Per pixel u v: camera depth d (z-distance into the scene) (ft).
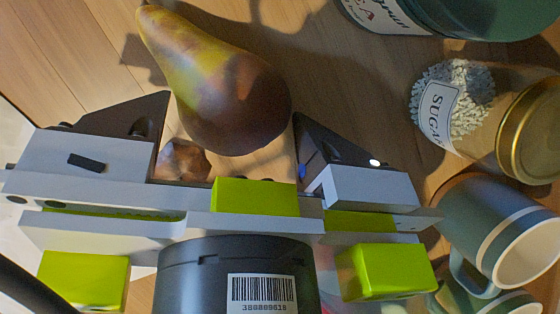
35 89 0.649
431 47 0.771
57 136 0.352
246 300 0.272
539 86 0.492
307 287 0.314
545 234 0.810
